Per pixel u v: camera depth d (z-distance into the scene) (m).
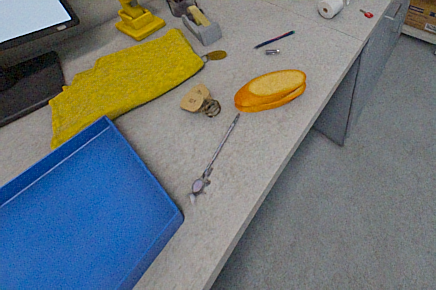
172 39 0.611
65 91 0.509
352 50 0.619
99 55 0.626
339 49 0.623
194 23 0.696
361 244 0.954
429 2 1.784
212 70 0.573
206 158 0.409
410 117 1.375
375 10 0.767
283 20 0.734
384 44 1.202
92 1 0.708
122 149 0.424
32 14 0.479
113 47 0.650
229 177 0.385
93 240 0.333
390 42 1.411
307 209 1.040
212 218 0.345
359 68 0.908
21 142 0.450
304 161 1.195
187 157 0.412
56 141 0.406
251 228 0.997
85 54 0.631
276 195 1.083
